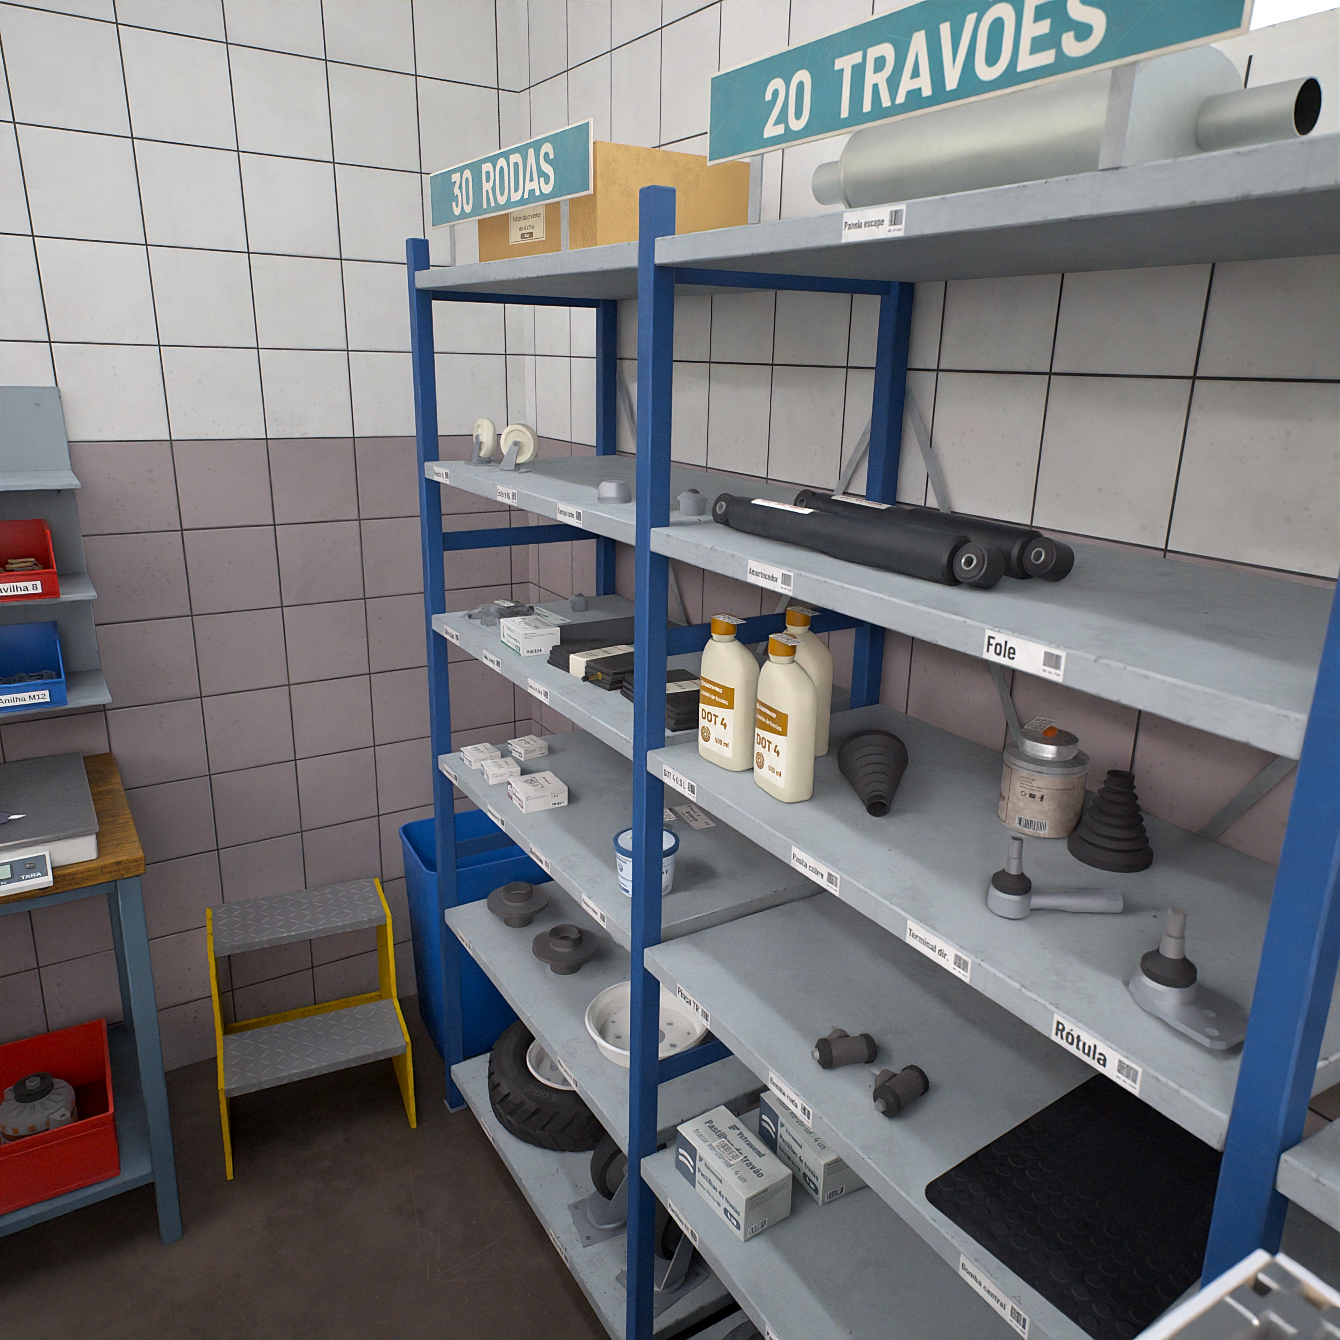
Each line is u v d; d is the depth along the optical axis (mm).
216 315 2342
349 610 2662
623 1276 1988
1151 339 1262
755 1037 1395
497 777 2178
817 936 1638
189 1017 2715
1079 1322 1003
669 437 1395
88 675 2337
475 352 2665
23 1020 2508
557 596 2764
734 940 1621
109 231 2203
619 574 2459
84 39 2108
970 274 1372
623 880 1739
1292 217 795
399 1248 2206
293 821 2725
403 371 2583
